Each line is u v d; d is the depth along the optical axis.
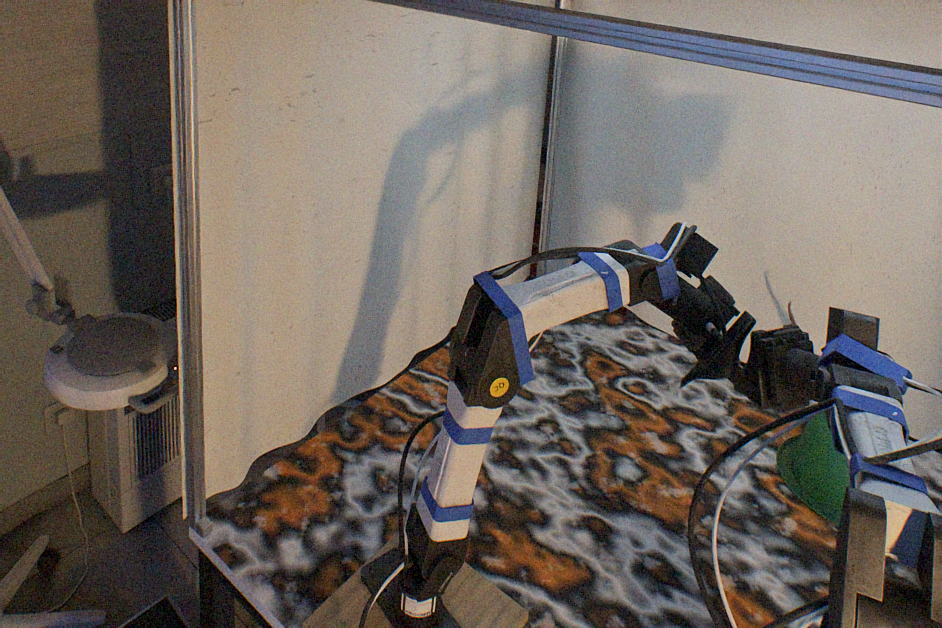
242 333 1.165
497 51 1.598
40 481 2.139
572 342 1.653
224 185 1.091
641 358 1.608
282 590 1.034
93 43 2.035
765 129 1.512
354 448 1.304
